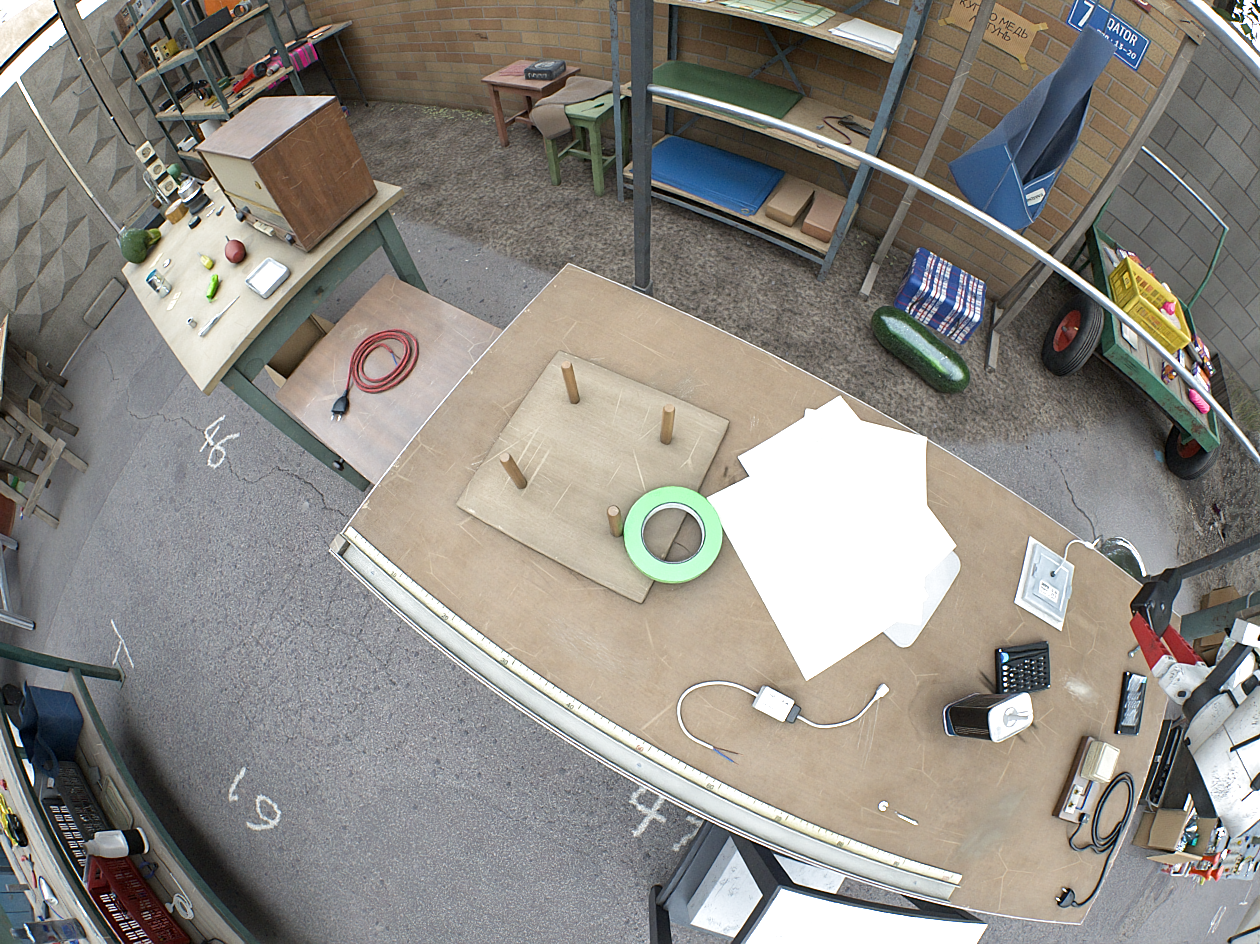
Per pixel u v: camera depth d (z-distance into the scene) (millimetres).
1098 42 556
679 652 566
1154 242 1598
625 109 1813
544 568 611
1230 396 1471
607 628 579
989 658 540
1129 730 442
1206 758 164
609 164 1965
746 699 539
